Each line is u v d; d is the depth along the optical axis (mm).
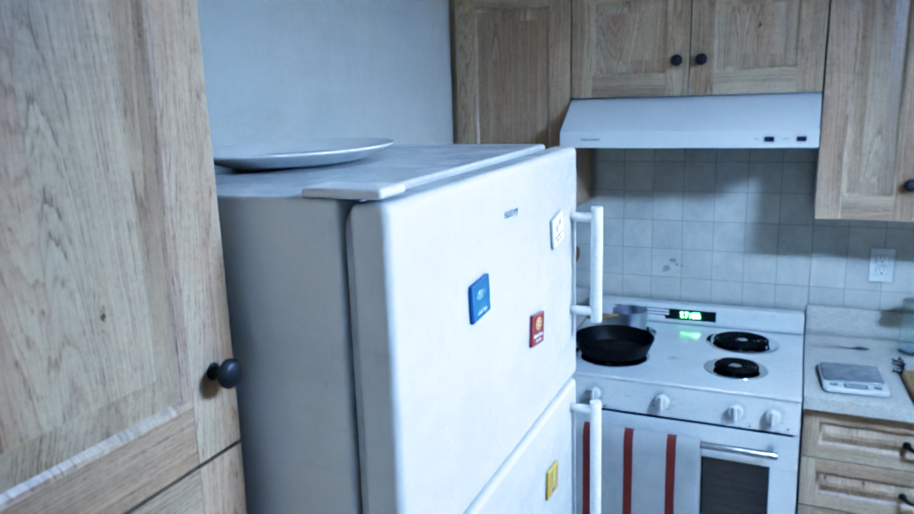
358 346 890
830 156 2352
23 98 654
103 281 738
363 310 863
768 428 2254
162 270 813
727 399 2284
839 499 2276
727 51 2406
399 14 2430
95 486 744
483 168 1150
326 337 891
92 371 733
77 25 697
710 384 2321
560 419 1503
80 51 701
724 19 2393
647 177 2885
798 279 2752
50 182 681
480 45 2720
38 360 681
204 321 864
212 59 1684
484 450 1132
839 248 2679
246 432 971
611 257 3004
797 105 2319
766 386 2296
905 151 2273
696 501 2307
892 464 2199
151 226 794
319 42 2044
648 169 2878
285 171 1155
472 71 2745
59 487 708
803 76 2336
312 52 2018
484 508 1146
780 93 2377
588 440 2403
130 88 758
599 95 2586
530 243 1270
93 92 716
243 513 948
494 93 2731
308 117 2018
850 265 2677
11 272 653
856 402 2175
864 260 2657
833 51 2292
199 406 865
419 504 939
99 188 727
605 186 2955
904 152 2275
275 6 1869
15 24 644
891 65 2245
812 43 2309
